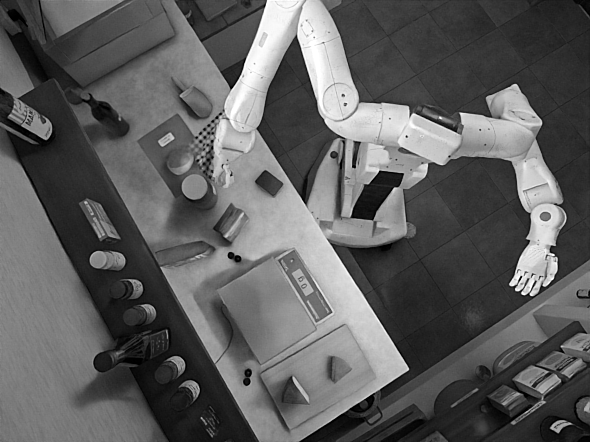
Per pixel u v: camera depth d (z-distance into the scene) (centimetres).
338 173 199.9
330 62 85.6
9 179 85.6
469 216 233.8
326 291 141.7
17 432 50.8
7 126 81.5
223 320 140.7
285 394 125.9
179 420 84.8
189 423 84.7
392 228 195.3
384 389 219.8
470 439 168.7
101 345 82.8
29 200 88.8
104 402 72.3
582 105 243.4
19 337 61.2
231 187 147.9
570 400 136.7
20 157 94.3
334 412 135.5
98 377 75.1
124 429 73.3
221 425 84.5
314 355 136.3
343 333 137.3
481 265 229.4
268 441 134.3
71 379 67.3
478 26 252.4
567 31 251.1
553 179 107.2
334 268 142.9
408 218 234.1
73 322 77.8
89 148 94.4
